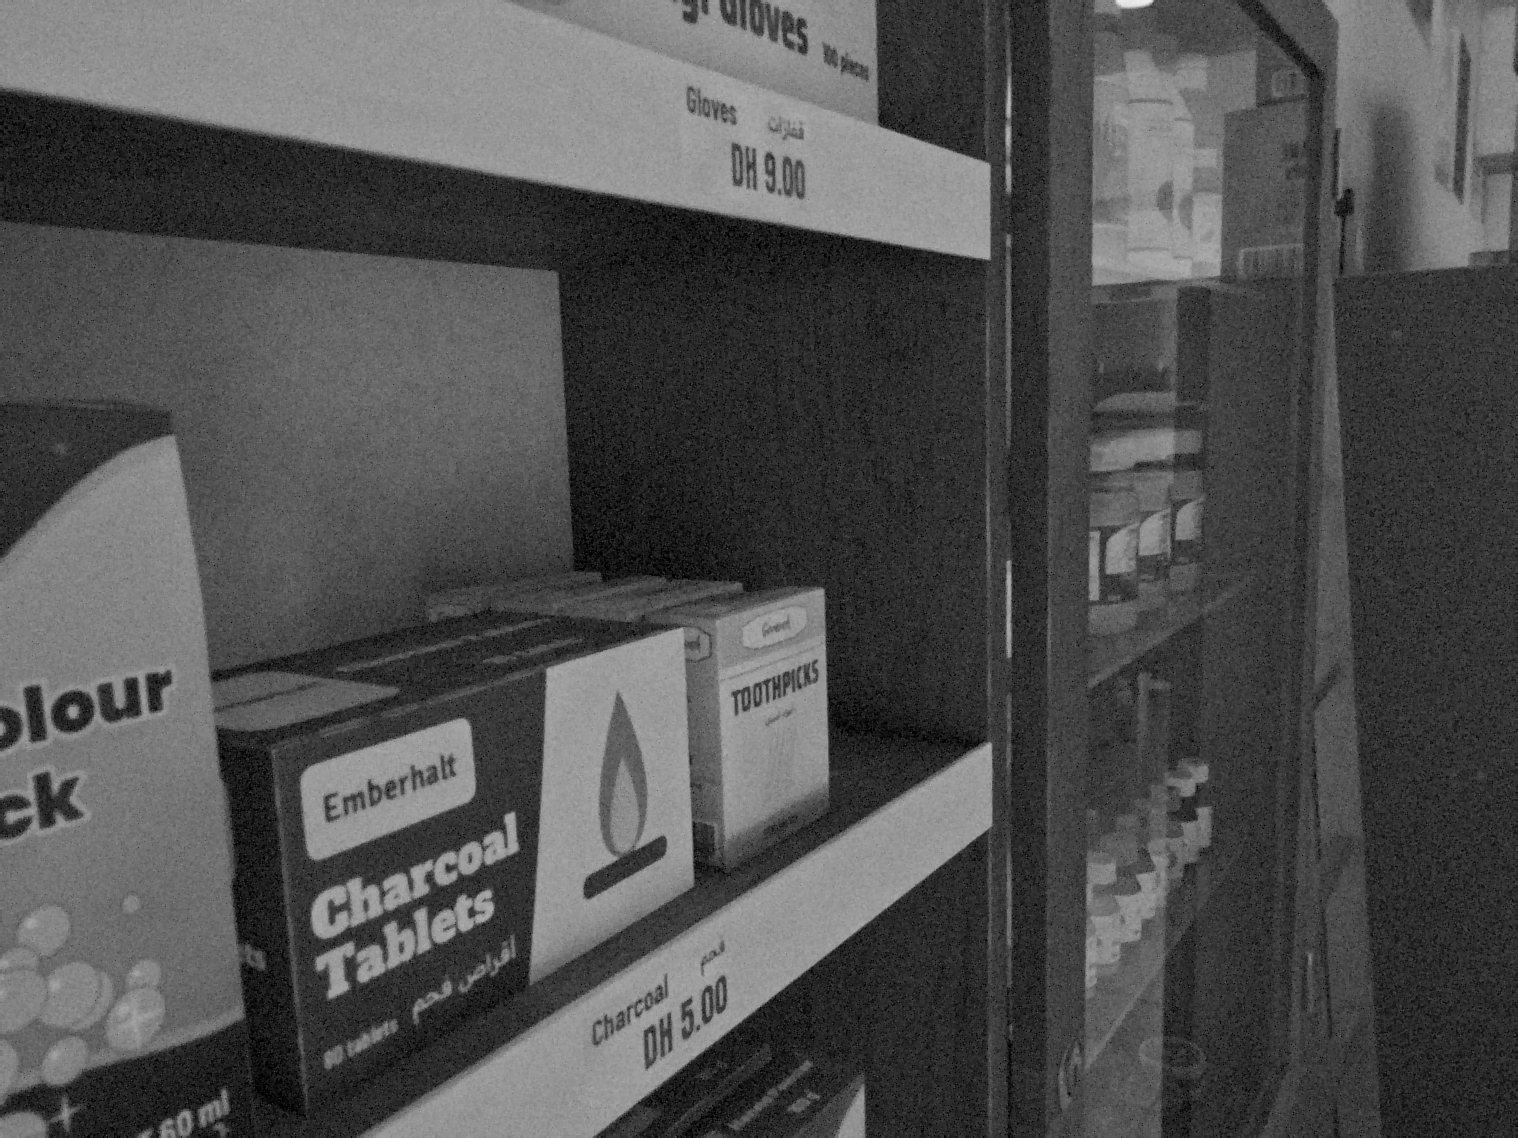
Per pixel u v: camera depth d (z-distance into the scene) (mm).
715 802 351
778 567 506
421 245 440
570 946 300
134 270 389
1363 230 2569
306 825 233
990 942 477
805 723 384
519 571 539
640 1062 292
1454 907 2008
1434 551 1949
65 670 196
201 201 332
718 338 506
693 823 357
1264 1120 914
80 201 325
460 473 508
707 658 345
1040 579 465
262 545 433
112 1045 206
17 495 188
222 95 190
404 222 382
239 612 427
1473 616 1932
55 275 369
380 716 248
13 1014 192
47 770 194
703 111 291
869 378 470
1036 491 461
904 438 466
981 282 440
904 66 444
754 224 413
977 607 459
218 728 241
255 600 432
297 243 423
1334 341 1823
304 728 238
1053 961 491
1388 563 1988
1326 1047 1606
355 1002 245
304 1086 236
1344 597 1864
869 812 400
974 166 421
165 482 209
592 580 436
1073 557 484
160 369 398
